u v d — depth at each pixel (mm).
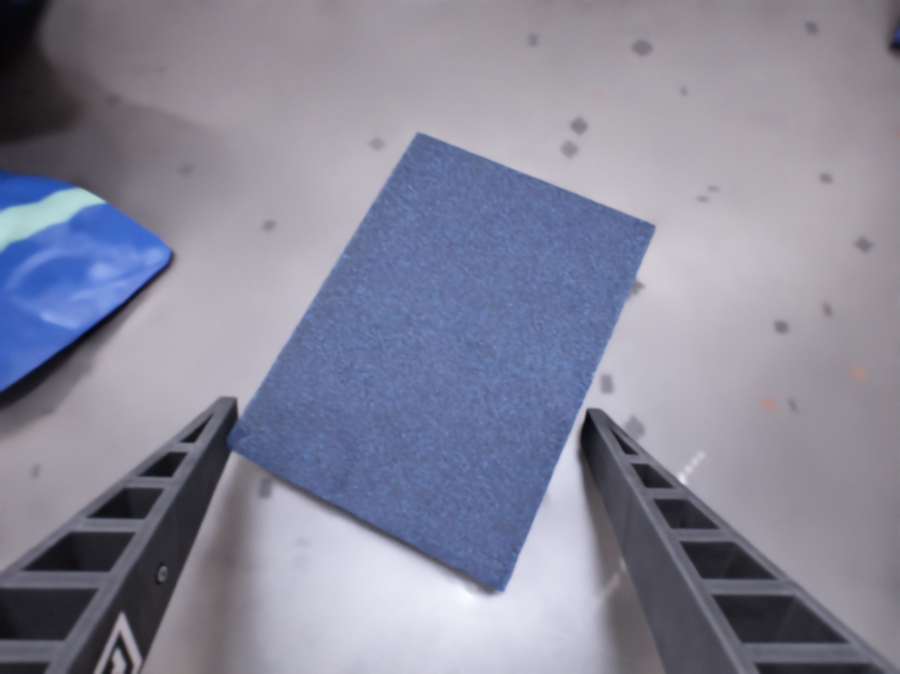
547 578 151
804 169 195
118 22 220
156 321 178
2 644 79
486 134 201
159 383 171
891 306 177
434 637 147
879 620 147
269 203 192
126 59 214
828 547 153
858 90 206
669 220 188
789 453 162
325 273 183
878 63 210
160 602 105
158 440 165
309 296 180
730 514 157
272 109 205
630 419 166
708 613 91
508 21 219
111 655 87
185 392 170
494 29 218
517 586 151
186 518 116
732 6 221
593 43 215
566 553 153
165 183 195
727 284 180
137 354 174
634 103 205
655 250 185
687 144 199
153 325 177
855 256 183
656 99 205
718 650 87
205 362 173
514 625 148
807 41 214
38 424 167
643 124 202
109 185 195
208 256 185
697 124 202
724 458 162
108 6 223
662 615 106
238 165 197
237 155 199
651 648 146
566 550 154
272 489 160
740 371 170
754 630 99
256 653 146
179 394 169
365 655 146
